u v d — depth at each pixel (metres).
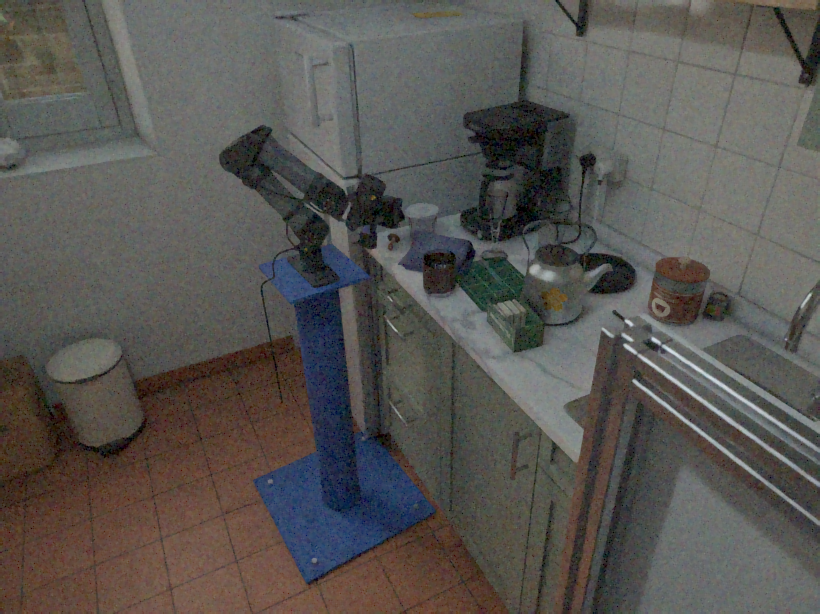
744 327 1.405
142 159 2.200
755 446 0.392
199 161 2.292
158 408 2.574
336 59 1.593
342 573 1.914
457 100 1.812
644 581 0.605
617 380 0.495
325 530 2.031
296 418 2.501
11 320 2.263
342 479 2.022
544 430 1.179
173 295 2.498
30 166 2.119
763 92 1.249
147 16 2.003
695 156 1.430
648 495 0.563
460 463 1.721
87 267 2.293
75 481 2.256
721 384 0.435
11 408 2.130
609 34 1.564
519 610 1.609
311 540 2.001
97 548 2.016
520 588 1.560
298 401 2.588
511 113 1.715
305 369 1.799
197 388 2.676
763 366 1.283
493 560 1.693
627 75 1.546
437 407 1.743
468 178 1.965
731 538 0.487
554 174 1.773
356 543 1.987
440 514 2.089
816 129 0.879
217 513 2.117
